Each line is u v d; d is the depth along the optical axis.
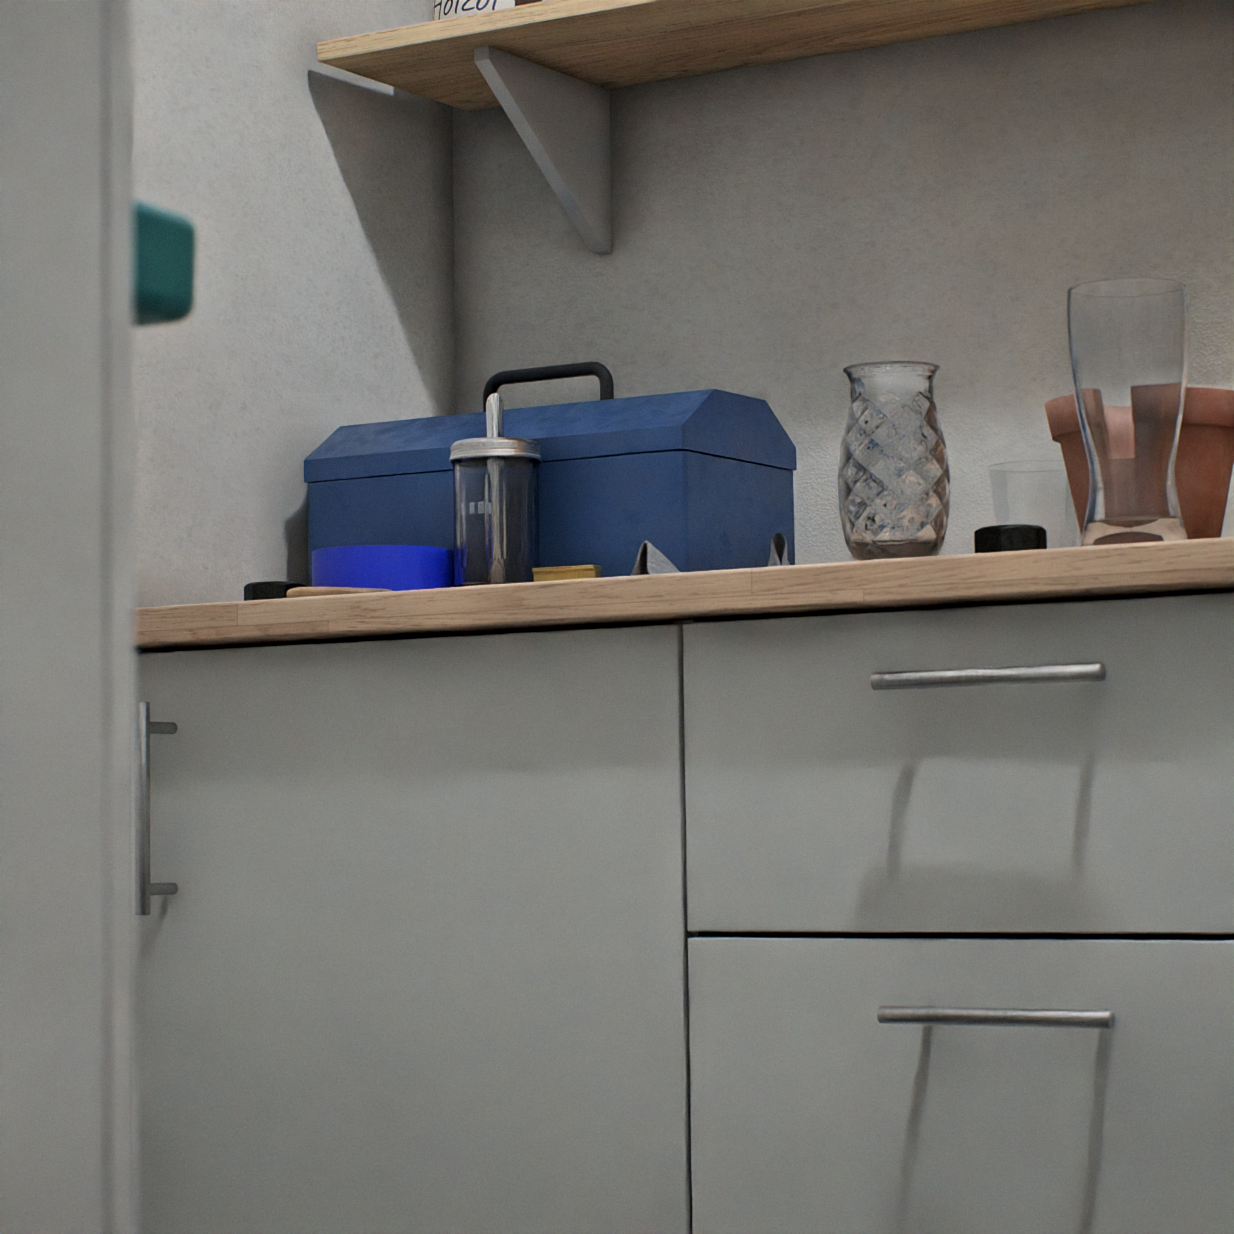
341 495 2.659
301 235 2.761
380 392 2.851
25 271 0.785
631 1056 2.250
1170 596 2.052
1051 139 2.643
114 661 0.807
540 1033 2.292
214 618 2.436
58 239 0.796
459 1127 2.326
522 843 2.310
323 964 2.400
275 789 2.434
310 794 2.415
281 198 2.739
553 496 2.545
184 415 2.611
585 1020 2.272
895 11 2.617
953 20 2.648
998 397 2.656
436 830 2.351
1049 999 2.081
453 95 2.892
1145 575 2.029
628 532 2.505
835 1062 2.163
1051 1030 2.079
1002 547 2.144
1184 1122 2.027
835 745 2.176
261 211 2.714
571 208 2.829
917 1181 2.125
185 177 2.627
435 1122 2.337
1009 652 2.110
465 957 2.331
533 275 2.915
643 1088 2.244
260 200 2.713
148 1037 2.488
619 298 2.863
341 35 2.827
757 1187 2.190
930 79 2.706
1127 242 2.601
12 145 0.783
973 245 2.676
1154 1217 2.034
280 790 2.431
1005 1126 2.093
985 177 2.673
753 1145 2.194
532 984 2.298
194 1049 2.462
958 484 2.672
